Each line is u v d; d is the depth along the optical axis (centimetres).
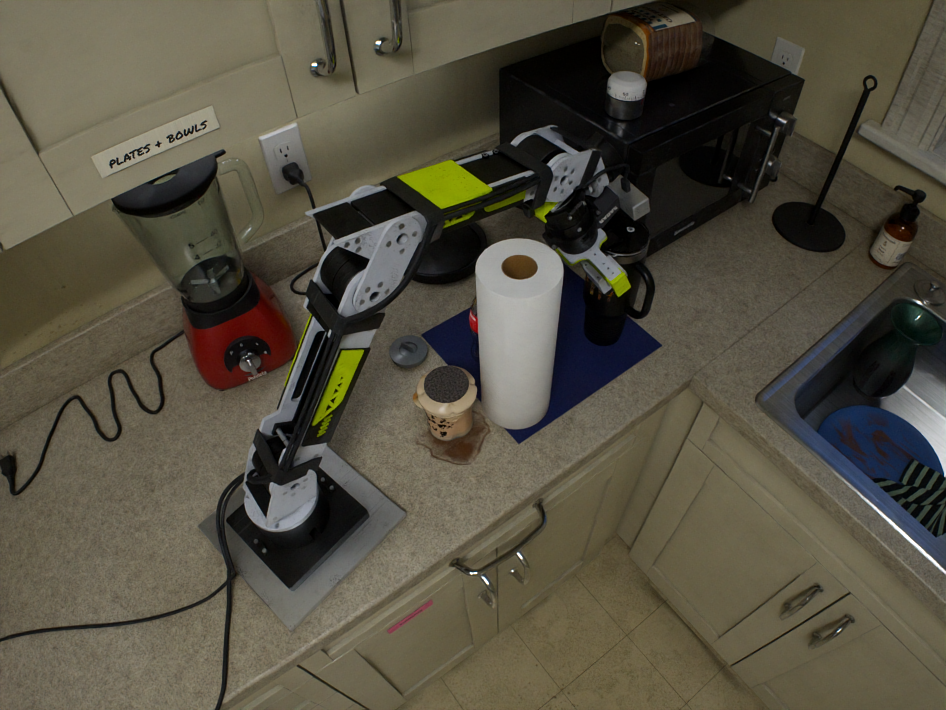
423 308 104.3
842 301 103.1
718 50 109.4
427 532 78.9
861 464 101.6
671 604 157.8
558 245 75.7
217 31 48.9
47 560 76.1
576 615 157.1
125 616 71.6
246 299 87.1
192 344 88.1
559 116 97.6
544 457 85.5
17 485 83.6
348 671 92.5
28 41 39.6
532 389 80.6
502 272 69.0
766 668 122.4
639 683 145.3
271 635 70.5
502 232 116.4
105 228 84.0
